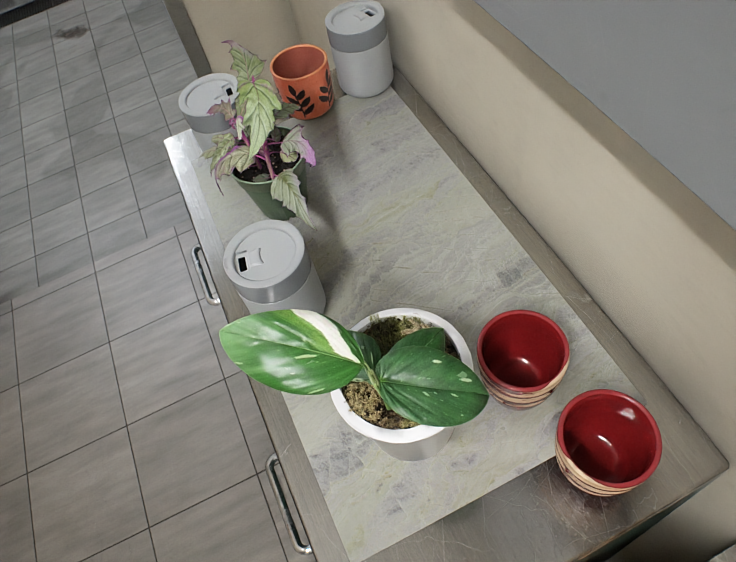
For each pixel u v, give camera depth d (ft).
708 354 1.686
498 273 2.298
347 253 2.459
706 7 0.756
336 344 1.372
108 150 7.532
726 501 1.932
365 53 2.770
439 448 1.891
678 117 0.894
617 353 2.043
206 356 5.554
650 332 1.937
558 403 1.970
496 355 2.030
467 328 2.180
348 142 2.844
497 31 2.012
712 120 0.832
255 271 1.987
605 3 0.932
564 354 1.785
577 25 1.024
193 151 2.974
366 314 2.276
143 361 5.619
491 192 2.541
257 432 5.047
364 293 2.333
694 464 1.797
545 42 1.139
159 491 4.863
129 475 4.979
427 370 1.430
